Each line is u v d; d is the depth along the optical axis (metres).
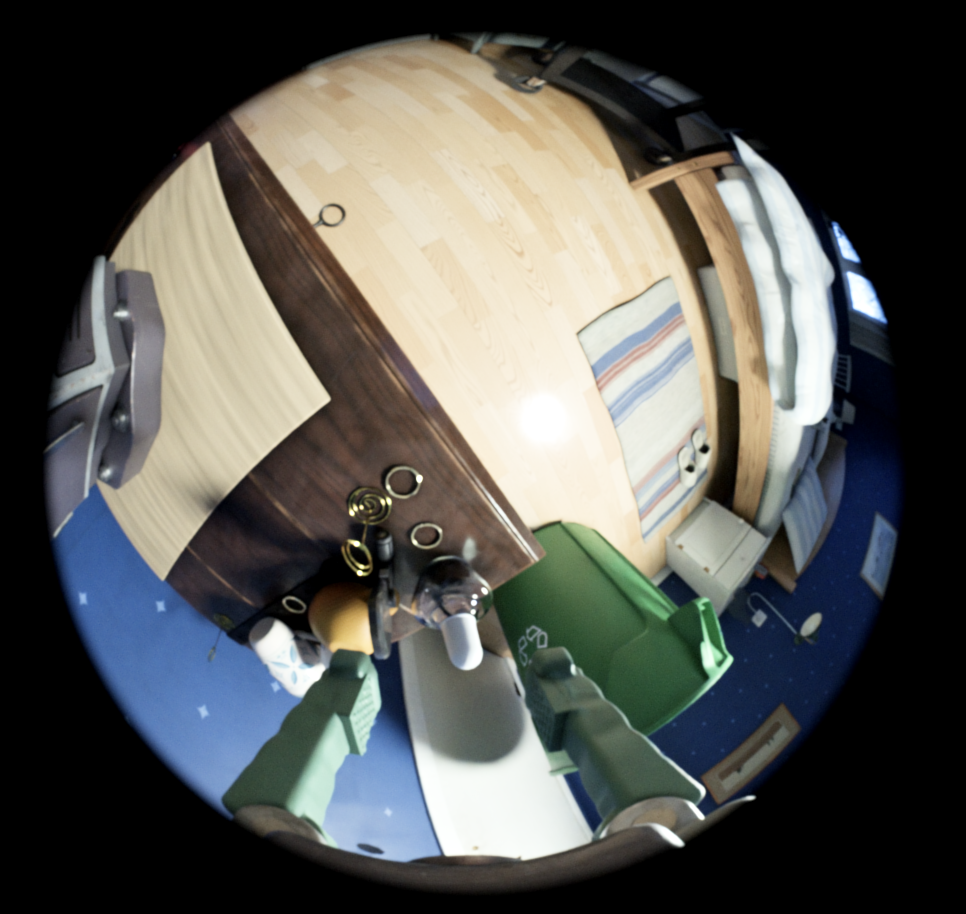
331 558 0.245
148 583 0.168
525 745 0.749
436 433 0.224
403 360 0.201
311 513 0.221
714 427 1.082
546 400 0.785
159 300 0.084
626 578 0.694
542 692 0.071
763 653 0.586
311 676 0.226
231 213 0.087
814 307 0.195
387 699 0.511
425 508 0.248
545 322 0.689
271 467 0.194
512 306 0.651
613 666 0.446
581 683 0.072
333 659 0.075
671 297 0.726
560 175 0.483
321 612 0.212
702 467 1.087
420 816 0.203
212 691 0.164
